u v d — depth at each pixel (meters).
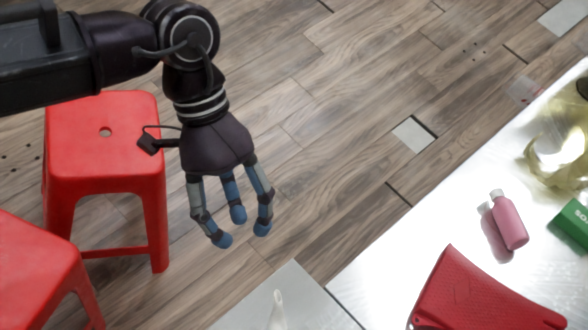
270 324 0.996
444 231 1.216
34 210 1.937
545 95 1.473
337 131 2.345
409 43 2.676
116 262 1.903
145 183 1.578
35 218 1.925
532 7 2.971
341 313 1.082
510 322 1.117
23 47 0.624
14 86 0.620
